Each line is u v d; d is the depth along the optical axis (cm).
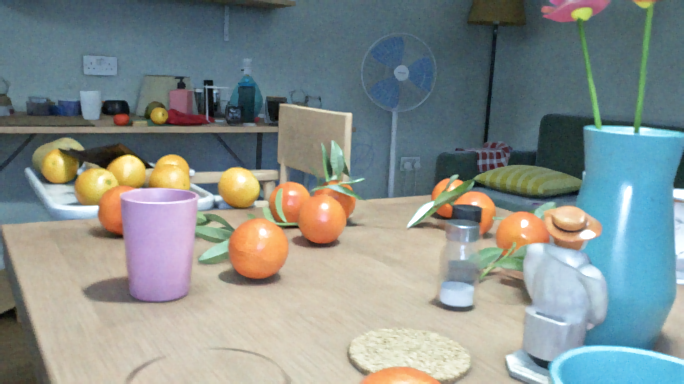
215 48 319.0
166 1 302.7
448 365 50.7
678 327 63.0
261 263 67.8
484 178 323.0
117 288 65.6
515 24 388.4
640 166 53.4
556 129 341.8
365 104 370.6
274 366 50.3
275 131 266.9
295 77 344.5
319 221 83.0
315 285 69.8
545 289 50.2
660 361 31.1
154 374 48.0
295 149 143.0
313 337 56.1
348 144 125.5
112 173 106.7
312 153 136.4
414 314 62.8
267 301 64.2
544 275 50.2
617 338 55.6
